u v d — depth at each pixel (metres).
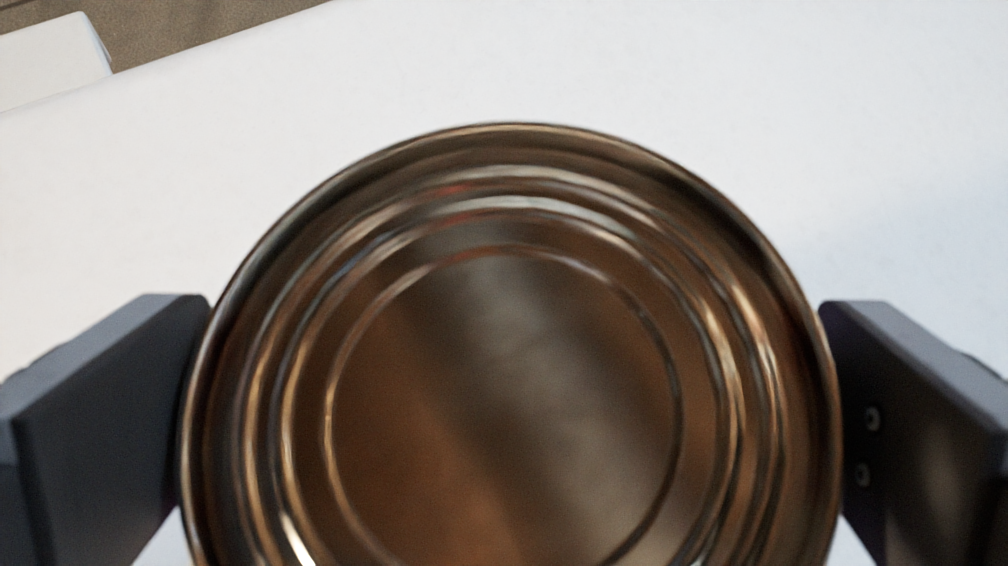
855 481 0.084
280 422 0.086
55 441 0.065
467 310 0.090
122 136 0.275
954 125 0.333
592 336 0.087
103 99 0.278
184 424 0.085
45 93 0.288
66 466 0.067
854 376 0.084
